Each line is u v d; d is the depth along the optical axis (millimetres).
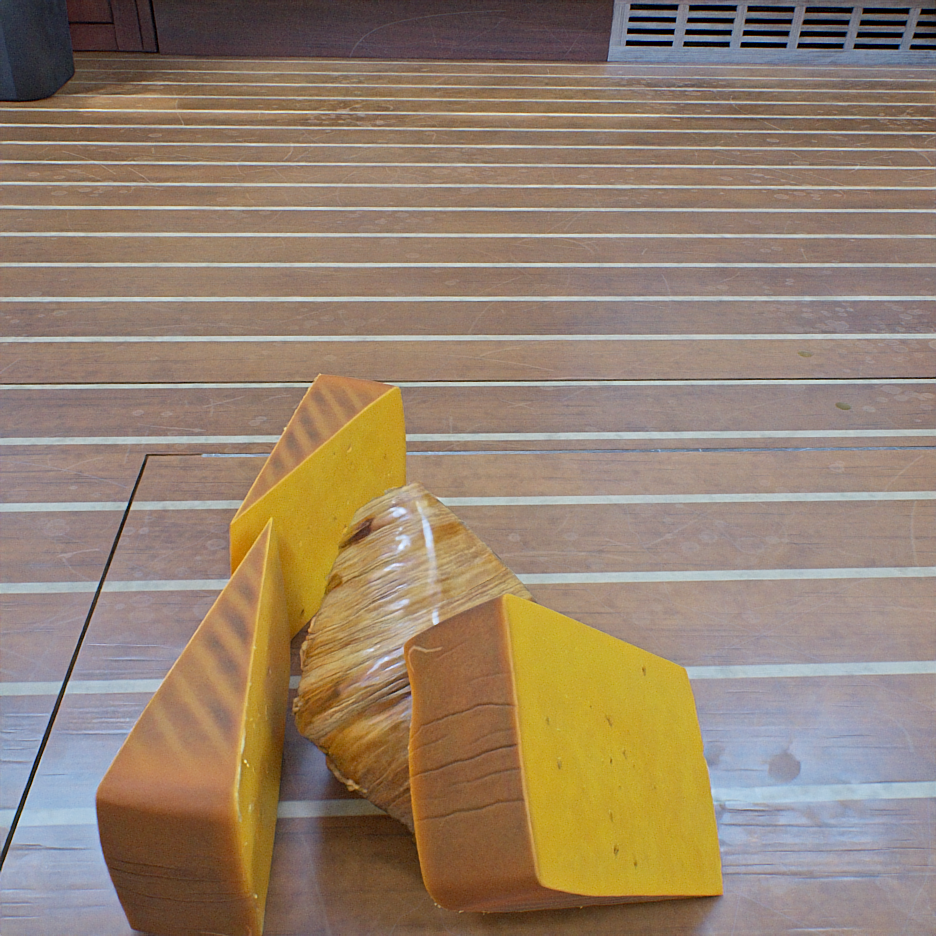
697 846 287
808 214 774
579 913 287
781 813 317
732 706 354
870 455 491
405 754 268
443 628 252
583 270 673
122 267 658
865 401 535
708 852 293
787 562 421
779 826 313
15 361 549
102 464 469
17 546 418
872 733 345
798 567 419
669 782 286
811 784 327
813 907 290
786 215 770
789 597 403
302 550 364
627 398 532
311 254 684
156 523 433
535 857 213
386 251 692
